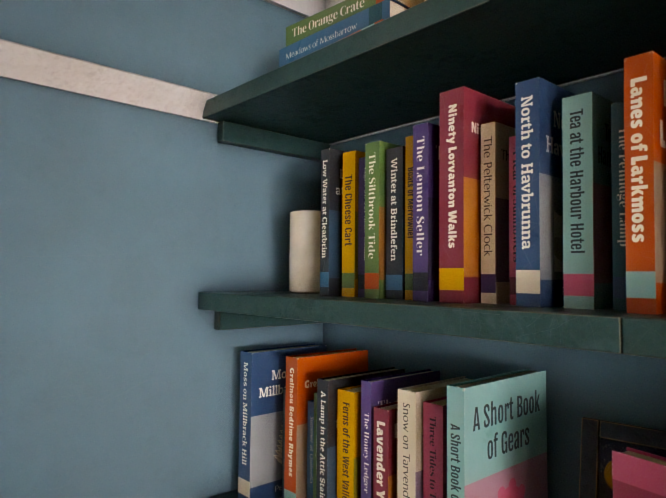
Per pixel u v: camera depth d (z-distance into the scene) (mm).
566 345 449
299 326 1039
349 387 780
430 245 640
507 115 667
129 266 827
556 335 456
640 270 461
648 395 650
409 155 677
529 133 550
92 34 801
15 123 732
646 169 460
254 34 988
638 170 465
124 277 822
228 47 952
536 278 539
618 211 502
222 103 862
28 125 742
